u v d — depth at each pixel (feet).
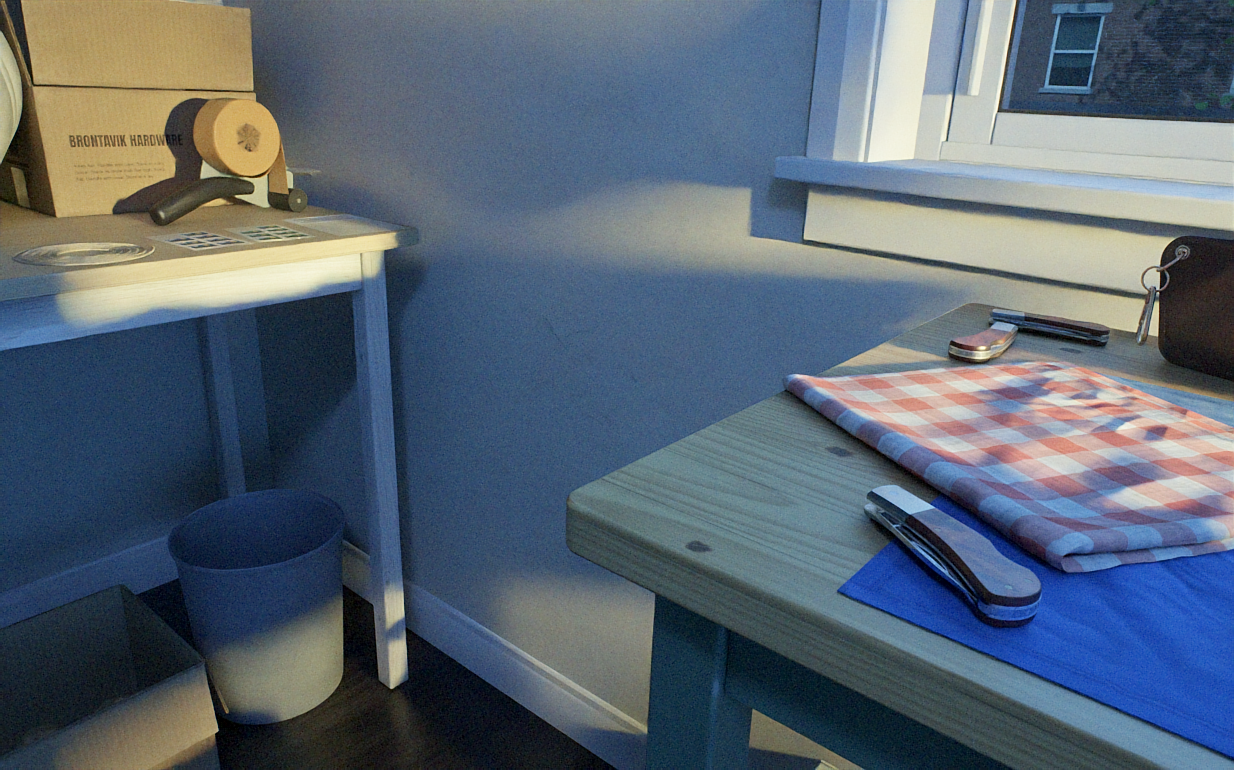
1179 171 2.465
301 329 5.182
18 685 4.006
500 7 3.523
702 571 0.980
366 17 4.103
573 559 4.022
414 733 4.279
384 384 4.049
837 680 0.892
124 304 3.079
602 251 3.466
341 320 4.863
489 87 3.671
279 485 5.865
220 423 5.205
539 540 4.154
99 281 2.862
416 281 4.320
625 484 1.166
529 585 4.288
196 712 3.708
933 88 2.853
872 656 0.858
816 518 1.095
